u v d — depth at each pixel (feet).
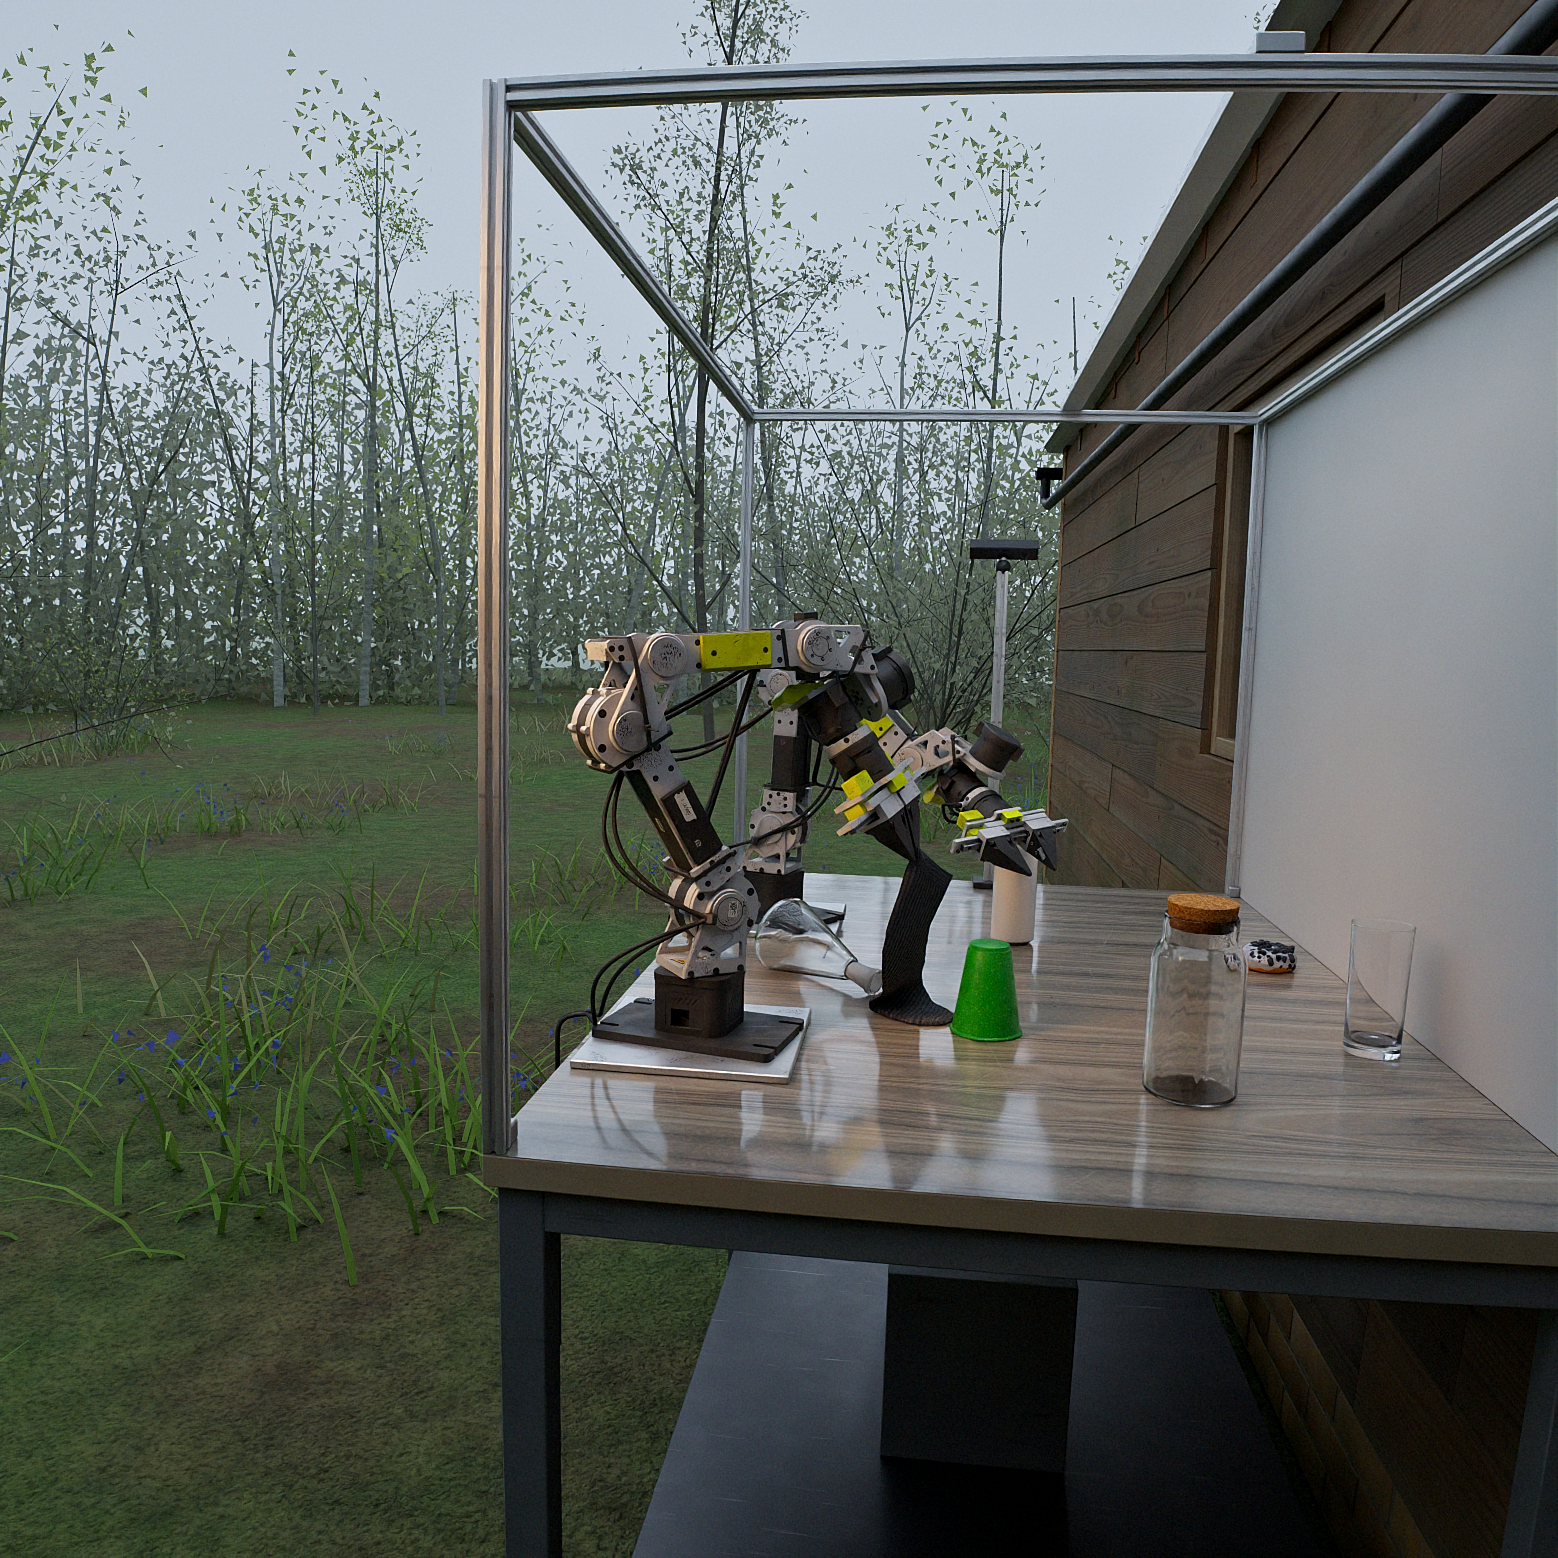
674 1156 3.310
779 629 4.157
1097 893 7.103
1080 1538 4.699
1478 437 4.086
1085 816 15.048
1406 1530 4.813
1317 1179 3.226
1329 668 5.620
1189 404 9.915
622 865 21.726
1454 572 4.263
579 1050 4.065
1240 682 7.023
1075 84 2.775
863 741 4.328
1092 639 14.976
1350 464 5.402
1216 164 3.354
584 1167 3.249
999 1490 4.985
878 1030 4.459
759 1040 4.123
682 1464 5.114
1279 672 6.441
